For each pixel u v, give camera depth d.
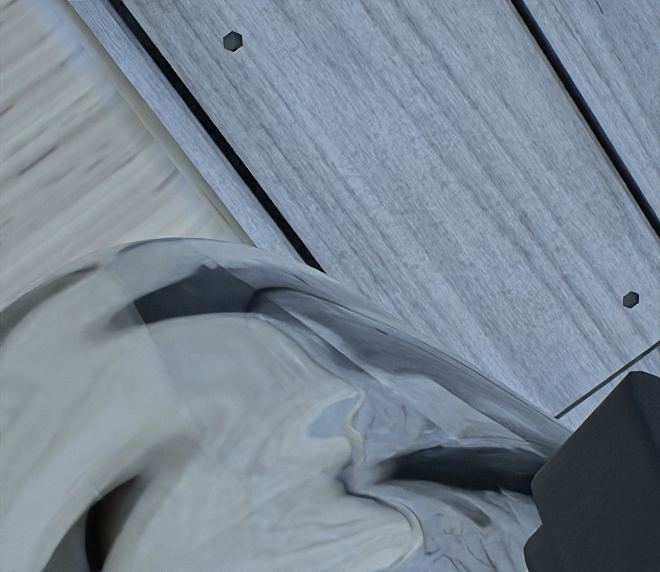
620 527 0.062
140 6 0.843
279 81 0.874
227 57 0.863
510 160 0.921
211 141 0.880
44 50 0.211
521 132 0.916
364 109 0.891
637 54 0.915
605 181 0.939
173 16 0.849
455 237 0.930
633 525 0.062
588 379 0.983
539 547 0.068
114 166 0.219
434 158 0.910
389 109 0.894
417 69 0.889
